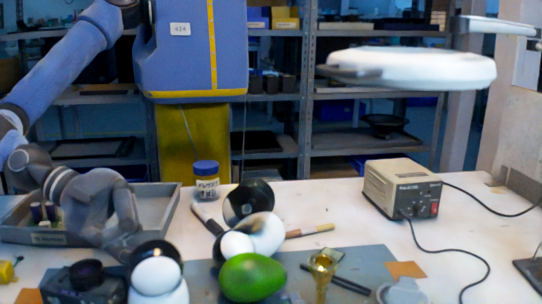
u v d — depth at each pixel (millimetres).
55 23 7561
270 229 616
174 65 1272
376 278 601
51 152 2143
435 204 778
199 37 1274
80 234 532
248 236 605
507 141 943
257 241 600
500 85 1049
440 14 6782
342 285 577
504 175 954
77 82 2490
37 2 7364
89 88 2052
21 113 945
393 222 777
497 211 823
